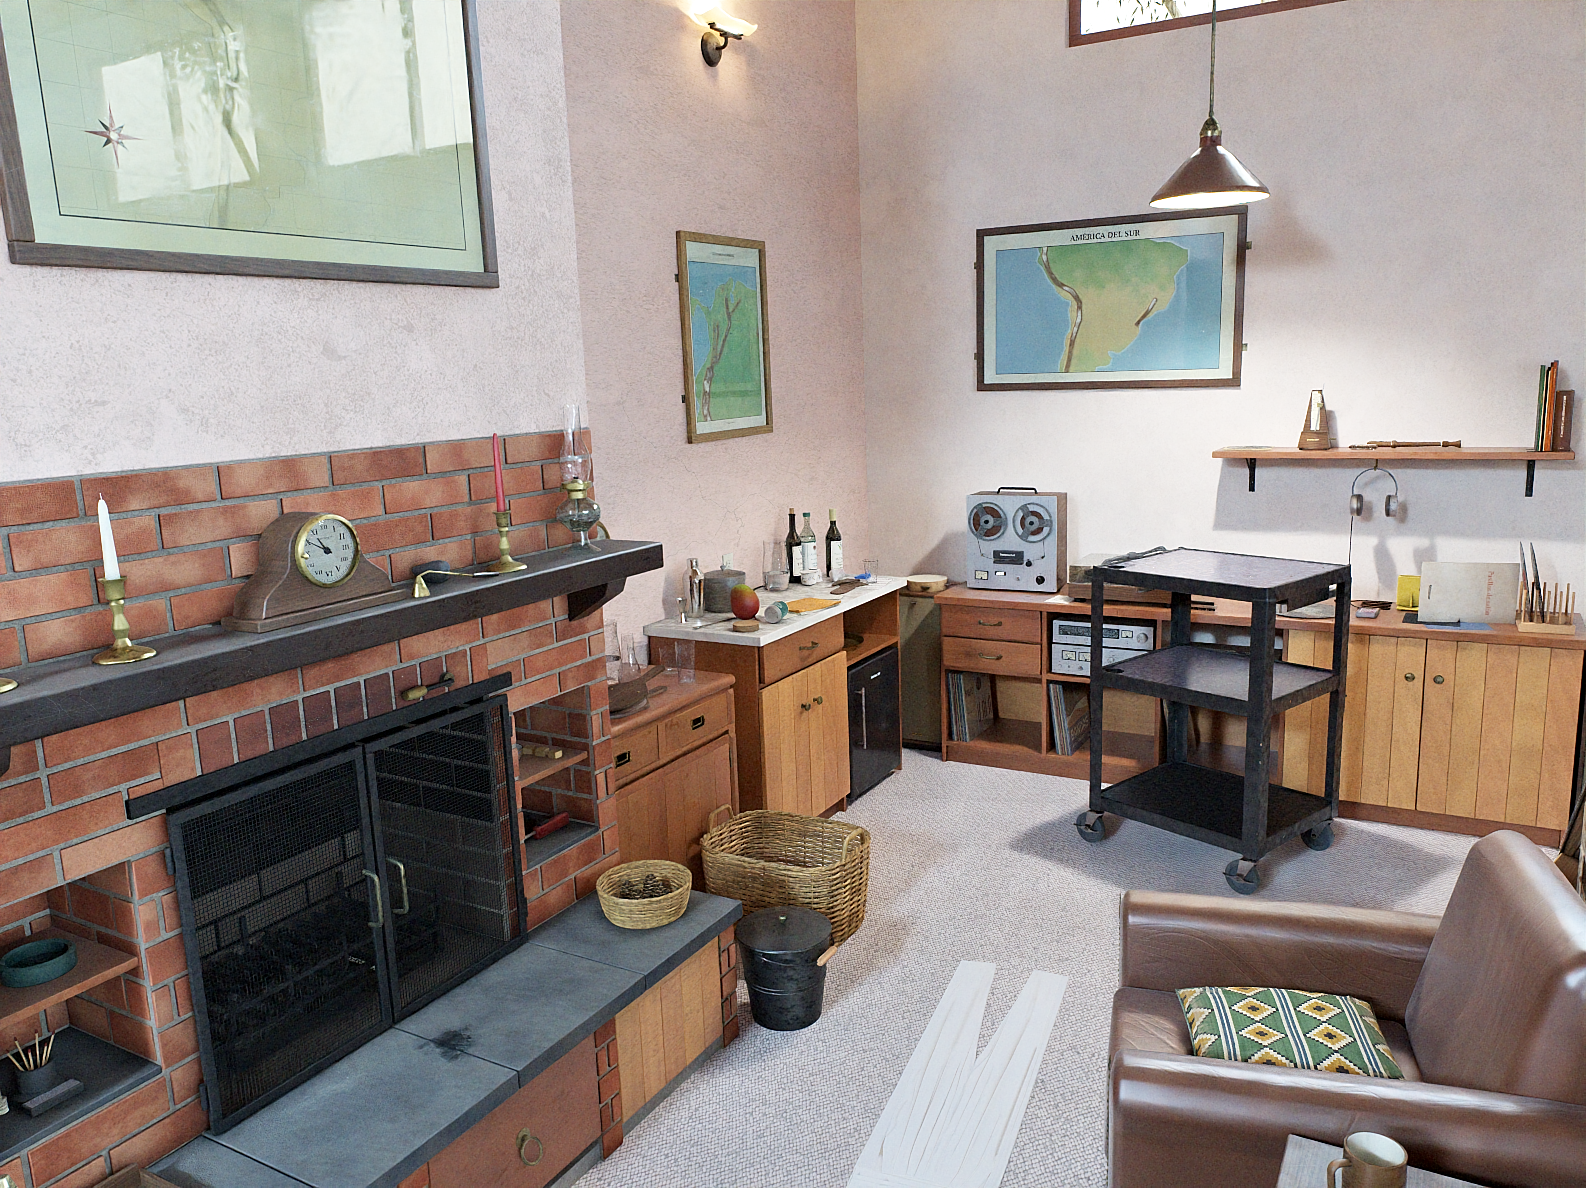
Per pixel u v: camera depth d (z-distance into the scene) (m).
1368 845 4.296
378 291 2.474
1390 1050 2.323
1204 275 4.905
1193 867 4.166
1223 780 4.460
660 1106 2.919
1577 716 4.078
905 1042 3.155
